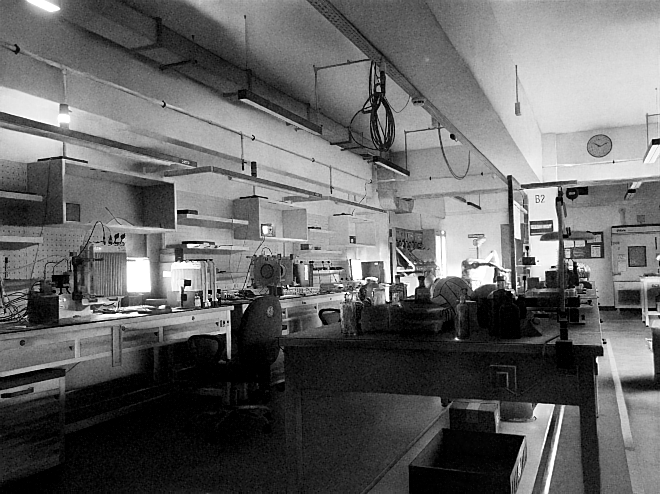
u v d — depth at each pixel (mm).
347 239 8601
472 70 3801
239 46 5310
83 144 3937
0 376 2976
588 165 9078
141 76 5043
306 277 7184
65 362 3333
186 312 4299
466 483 2359
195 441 3975
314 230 7716
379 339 2222
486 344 2053
